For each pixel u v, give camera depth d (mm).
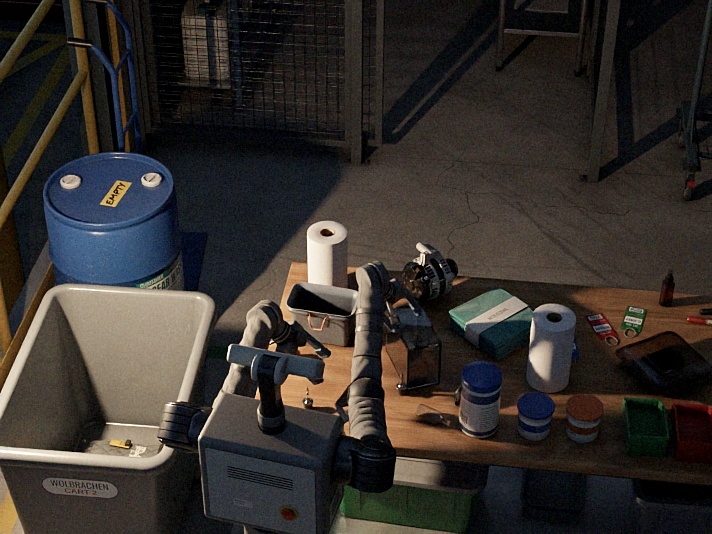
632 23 7708
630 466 3821
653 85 7169
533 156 6642
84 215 5013
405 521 4460
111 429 4967
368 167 6572
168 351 4791
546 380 4030
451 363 4162
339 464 3286
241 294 5813
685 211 6277
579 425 3855
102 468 4055
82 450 4885
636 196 6373
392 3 7910
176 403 3405
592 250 6047
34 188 8488
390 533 4452
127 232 4971
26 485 4199
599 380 4100
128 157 5305
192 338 4749
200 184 6463
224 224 6210
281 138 6565
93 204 5068
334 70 7304
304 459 3226
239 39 6295
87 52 6126
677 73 7266
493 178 6494
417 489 4310
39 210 8303
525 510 4528
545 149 6690
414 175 6516
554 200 6350
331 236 4282
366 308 3738
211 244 6092
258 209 6302
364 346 3708
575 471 3845
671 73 7266
